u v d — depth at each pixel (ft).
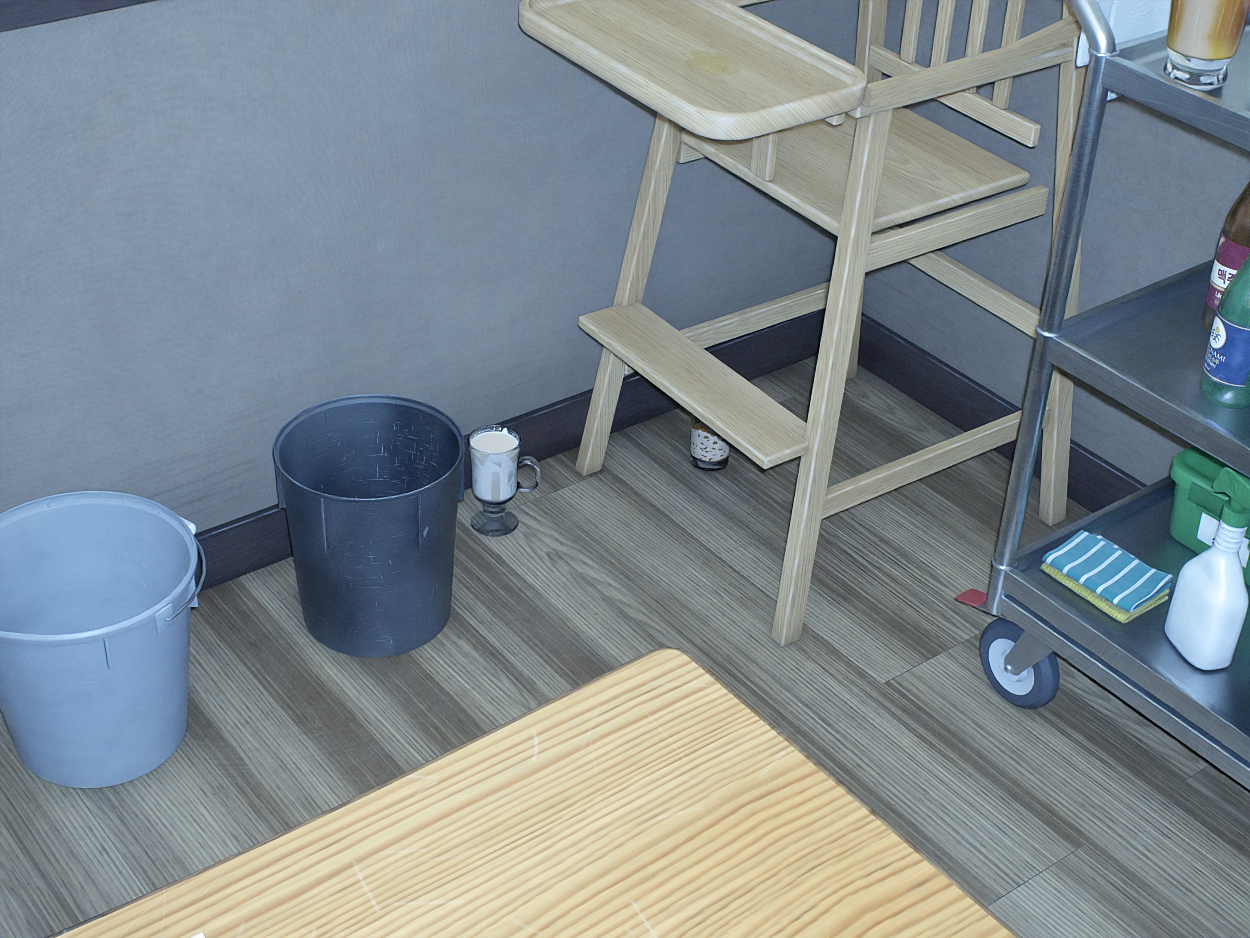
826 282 9.897
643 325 8.375
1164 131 7.912
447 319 8.360
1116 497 8.783
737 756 3.995
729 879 3.699
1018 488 7.125
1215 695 6.868
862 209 7.169
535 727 4.047
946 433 9.491
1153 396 6.428
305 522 7.508
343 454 8.040
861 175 7.097
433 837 3.763
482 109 7.905
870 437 9.432
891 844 3.796
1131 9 6.474
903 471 8.047
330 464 8.027
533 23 7.221
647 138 8.582
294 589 8.228
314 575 7.673
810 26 8.886
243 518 8.161
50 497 7.272
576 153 8.356
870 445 9.371
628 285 8.458
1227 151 7.683
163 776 7.228
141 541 7.372
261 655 7.849
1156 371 6.694
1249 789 6.665
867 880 3.711
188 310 7.475
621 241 8.801
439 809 3.829
